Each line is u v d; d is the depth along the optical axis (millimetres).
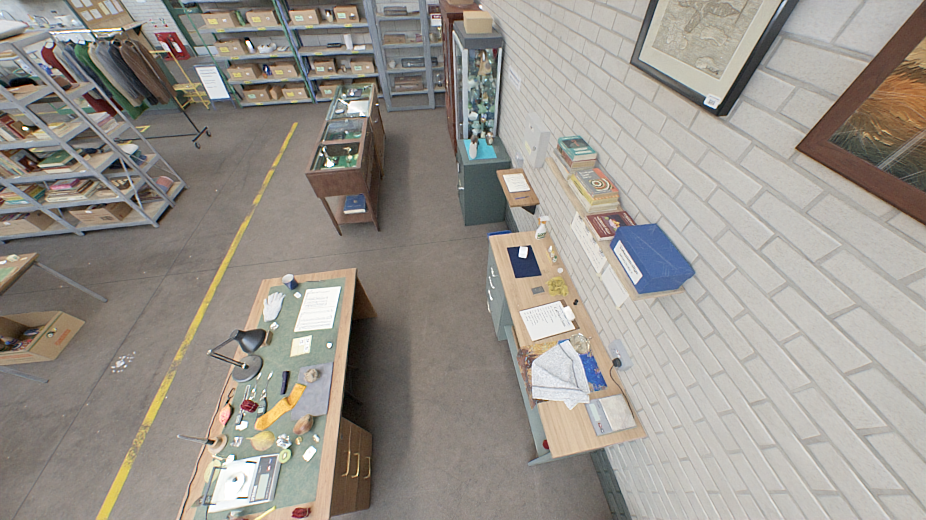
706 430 1068
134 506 1869
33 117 2522
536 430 1923
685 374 1133
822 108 641
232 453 1458
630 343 1461
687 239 1046
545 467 2046
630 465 1598
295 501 1340
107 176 3434
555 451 1368
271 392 1653
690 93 912
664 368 1244
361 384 2403
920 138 499
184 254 3315
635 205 1300
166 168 4472
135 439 2116
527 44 2278
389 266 3232
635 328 1408
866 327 615
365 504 1785
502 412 2277
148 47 7430
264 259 3279
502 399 2340
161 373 2435
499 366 2515
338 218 3453
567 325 1797
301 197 4023
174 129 5323
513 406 2307
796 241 722
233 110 5875
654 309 1261
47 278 3067
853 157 585
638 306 1364
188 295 2951
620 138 1336
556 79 1879
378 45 4971
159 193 3670
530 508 1899
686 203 1032
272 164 4565
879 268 588
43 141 2673
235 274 3135
